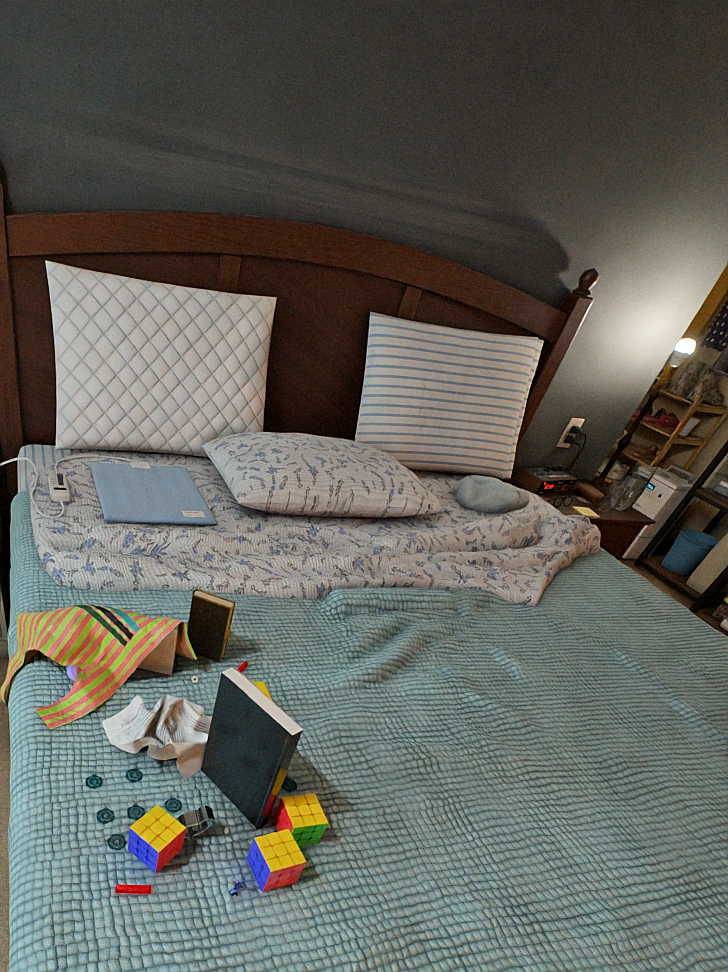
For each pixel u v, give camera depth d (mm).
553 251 1852
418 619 1319
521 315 1908
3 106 1345
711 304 3255
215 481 1706
